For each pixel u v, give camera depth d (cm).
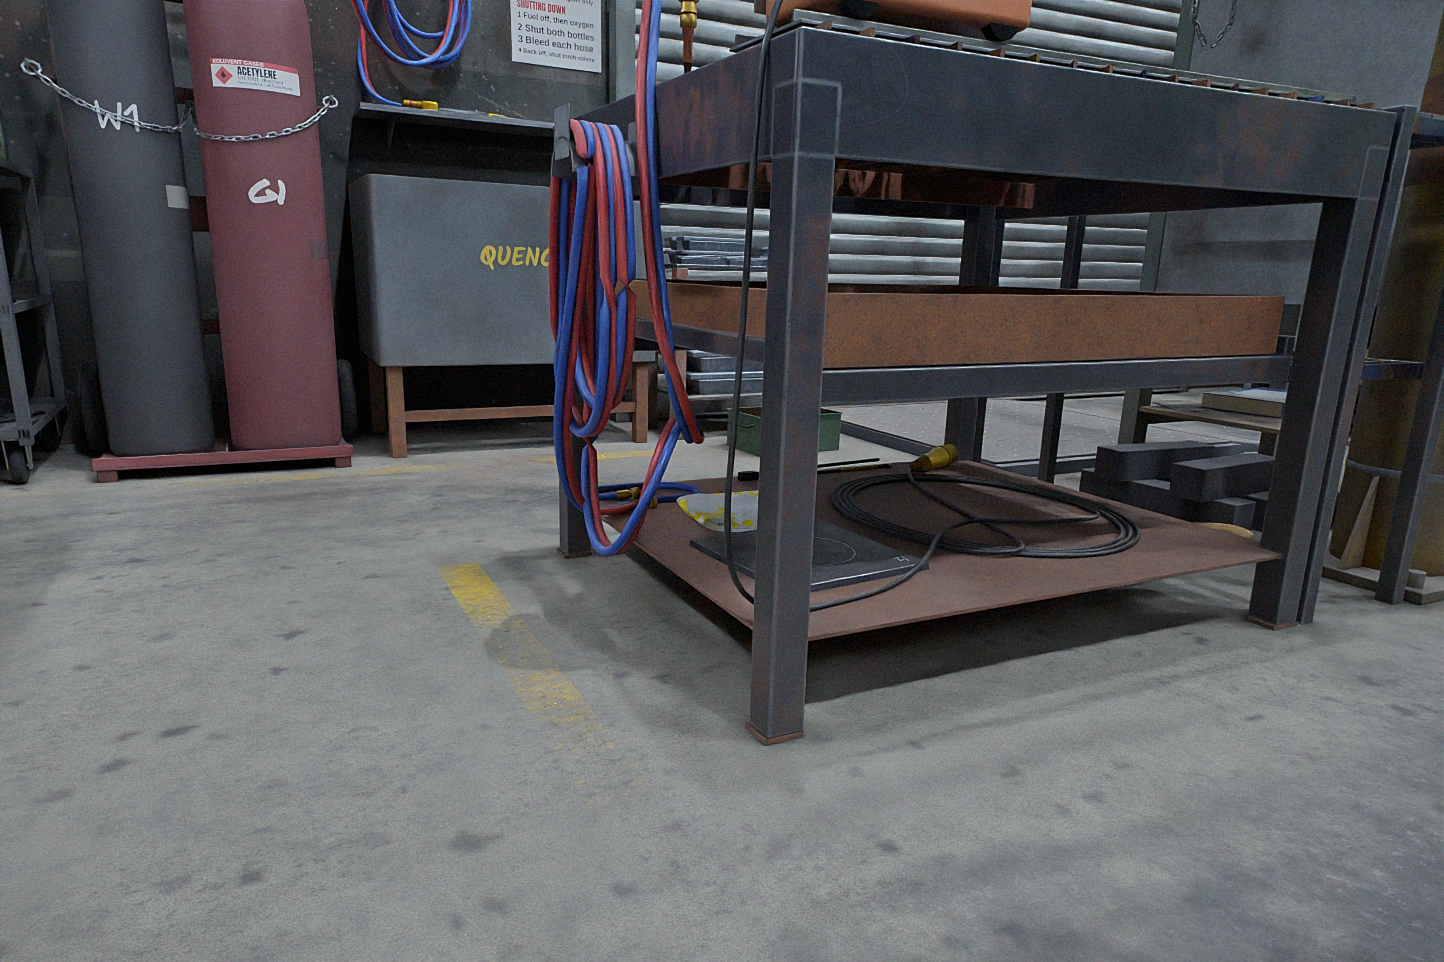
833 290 192.3
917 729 115.8
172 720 113.6
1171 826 97.5
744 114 103.7
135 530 189.0
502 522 201.7
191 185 268.1
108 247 221.8
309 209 236.7
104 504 207.4
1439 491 172.6
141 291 225.2
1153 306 132.0
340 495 220.6
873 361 112.5
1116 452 223.2
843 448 296.4
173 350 231.7
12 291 255.8
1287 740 116.6
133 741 108.7
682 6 137.0
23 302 223.4
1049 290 184.7
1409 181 170.9
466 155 298.7
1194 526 166.1
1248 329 142.2
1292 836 96.8
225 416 284.6
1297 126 127.8
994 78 104.0
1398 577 165.5
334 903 82.4
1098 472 228.9
